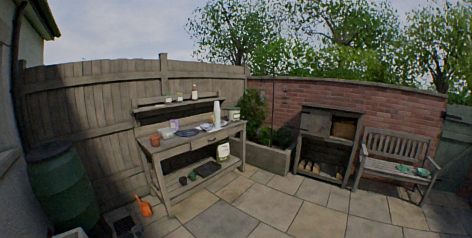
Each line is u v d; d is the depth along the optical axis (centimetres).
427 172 102.6
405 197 126.8
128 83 142.1
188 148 151.9
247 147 262.3
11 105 37.9
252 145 254.5
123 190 147.0
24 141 50.5
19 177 36.6
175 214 147.7
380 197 144.5
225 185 208.6
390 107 157.5
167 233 120.5
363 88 180.3
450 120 90.0
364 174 195.1
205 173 195.7
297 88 249.5
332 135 188.3
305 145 251.0
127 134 149.3
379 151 169.6
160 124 170.0
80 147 106.1
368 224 111.3
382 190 156.2
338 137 182.5
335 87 208.2
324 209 149.6
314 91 231.5
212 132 173.4
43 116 72.1
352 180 195.1
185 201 170.8
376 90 167.9
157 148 124.6
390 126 161.0
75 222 60.8
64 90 87.0
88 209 74.9
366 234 100.3
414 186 129.0
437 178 105.1
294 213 150.8
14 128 40.8
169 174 188.0
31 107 60.7
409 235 74.4
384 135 168.8
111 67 123.0
